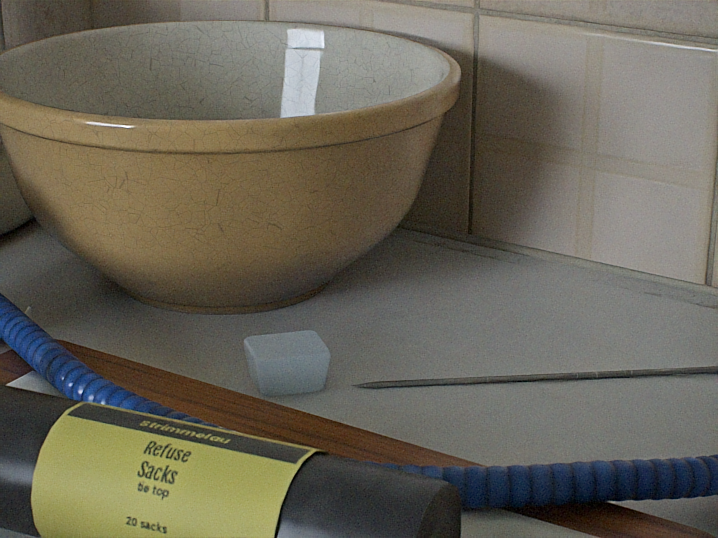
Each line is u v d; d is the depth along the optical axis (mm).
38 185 801
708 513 640
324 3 982
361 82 952
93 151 759
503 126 931
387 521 505
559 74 900
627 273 906
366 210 803
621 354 798
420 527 508
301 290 847
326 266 822
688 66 853
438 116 809
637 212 895
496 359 790
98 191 773
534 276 907
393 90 931
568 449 694
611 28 875
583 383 763
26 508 556
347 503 512
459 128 950
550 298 873
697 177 867
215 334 819
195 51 976
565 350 802
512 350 802
